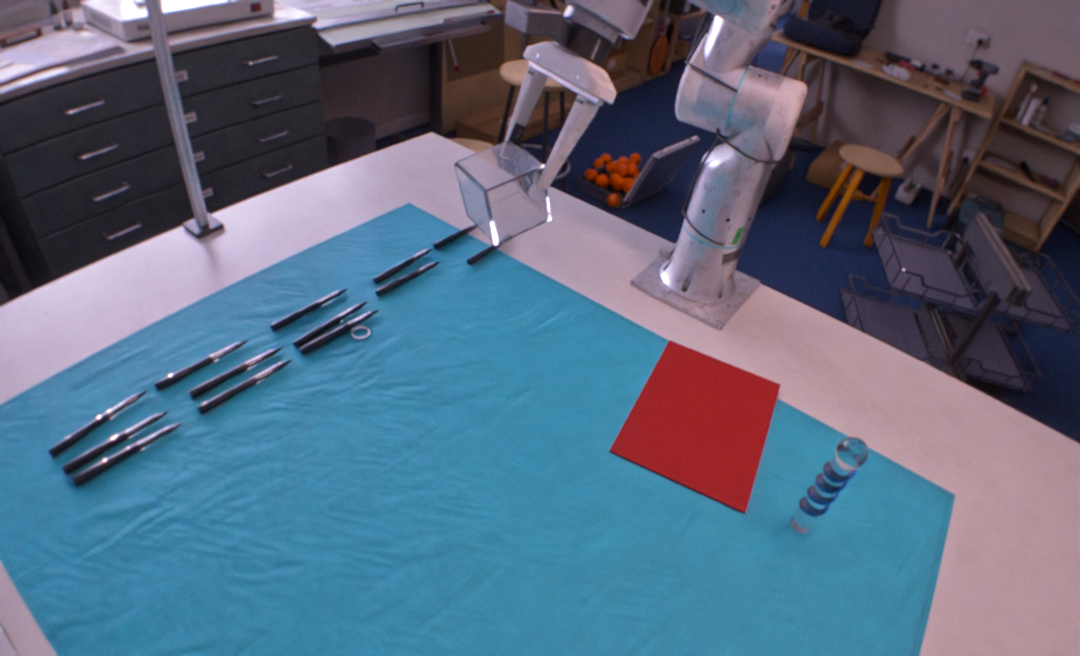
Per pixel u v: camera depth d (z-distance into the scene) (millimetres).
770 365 1086
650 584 733
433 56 2784
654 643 678
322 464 795
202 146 1733
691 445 907
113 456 735
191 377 871
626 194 2981
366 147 2673
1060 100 3180
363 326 1010
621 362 1033
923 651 706
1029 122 3237
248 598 646
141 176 1615
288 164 2017
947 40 3390
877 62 3348
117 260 1050
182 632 603
